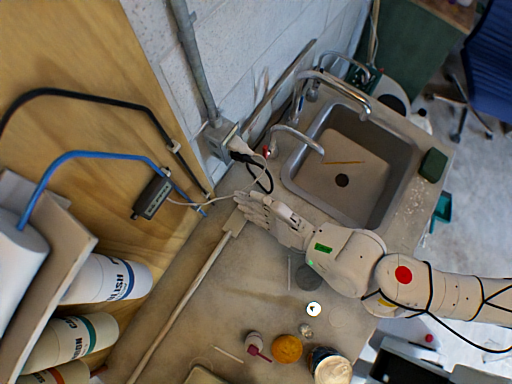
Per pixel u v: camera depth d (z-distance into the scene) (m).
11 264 0.165
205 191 0.641
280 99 0.810
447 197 1.660
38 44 0.165
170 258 0.713
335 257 0.440
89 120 0.258
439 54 1.252
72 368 0.385
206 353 0.671
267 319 0.693
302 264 0.730
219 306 0.705
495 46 1.367
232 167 0.808
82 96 0.220
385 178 0.950
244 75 0.567
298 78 0.626
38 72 0.179
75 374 0.381
